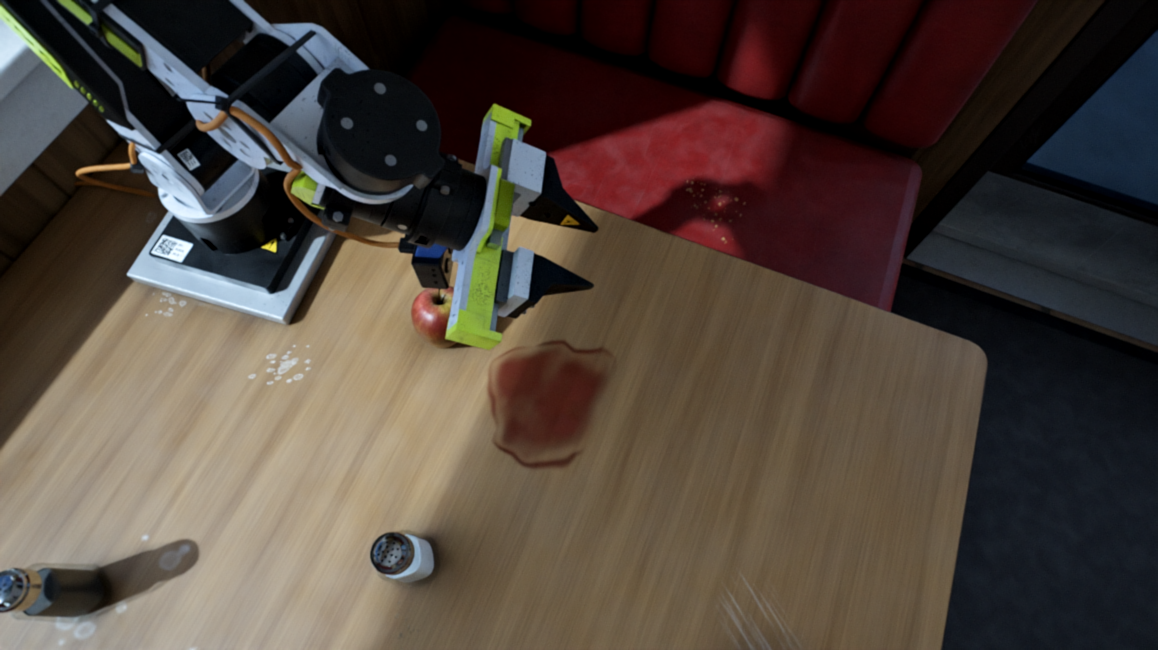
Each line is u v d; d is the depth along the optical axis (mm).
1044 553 1309
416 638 557
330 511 599
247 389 646
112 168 578
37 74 654
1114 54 1100
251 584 572
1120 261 1478
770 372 665
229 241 652
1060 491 1362
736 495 613
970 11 910
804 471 623
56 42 437
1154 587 1285
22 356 655
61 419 629
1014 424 1421
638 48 1193
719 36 1109
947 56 972
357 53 1157
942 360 674
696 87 1352
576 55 1236
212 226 625
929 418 648
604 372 661
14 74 606
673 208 1094
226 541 586
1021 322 1526
